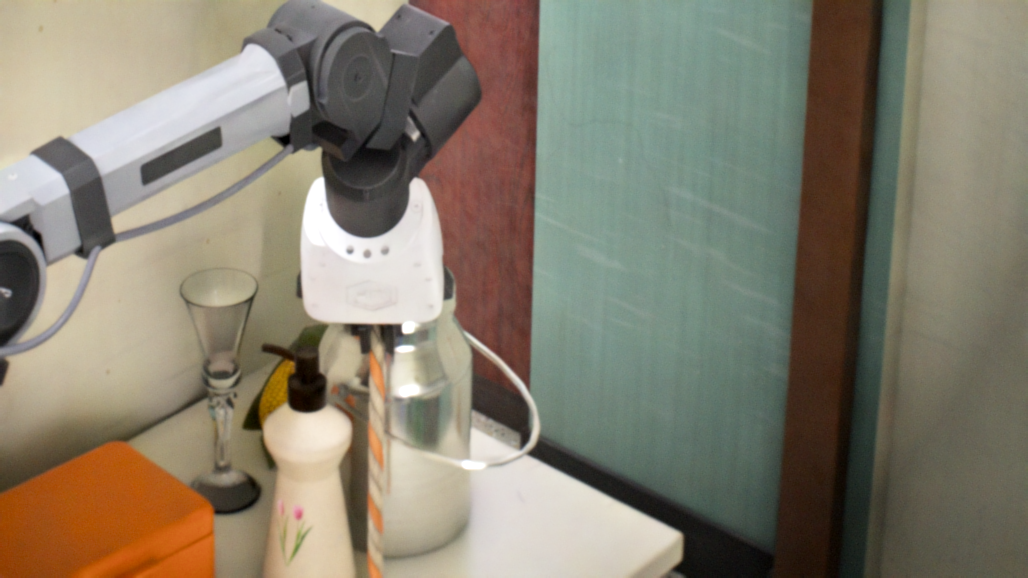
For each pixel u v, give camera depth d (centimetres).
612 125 331.7
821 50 291.4
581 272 342.2
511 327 370.9
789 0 304.3
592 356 344.1
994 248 288.7
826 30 290.2
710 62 316.2
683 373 331.6
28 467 181.9
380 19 204.9
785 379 318.0
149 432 189.8
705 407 329.8
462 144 370.4
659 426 337.1
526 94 357.8
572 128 337.5
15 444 180.3
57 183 128.0
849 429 304.4
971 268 291.9
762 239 316.0
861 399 302.9
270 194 198.1
